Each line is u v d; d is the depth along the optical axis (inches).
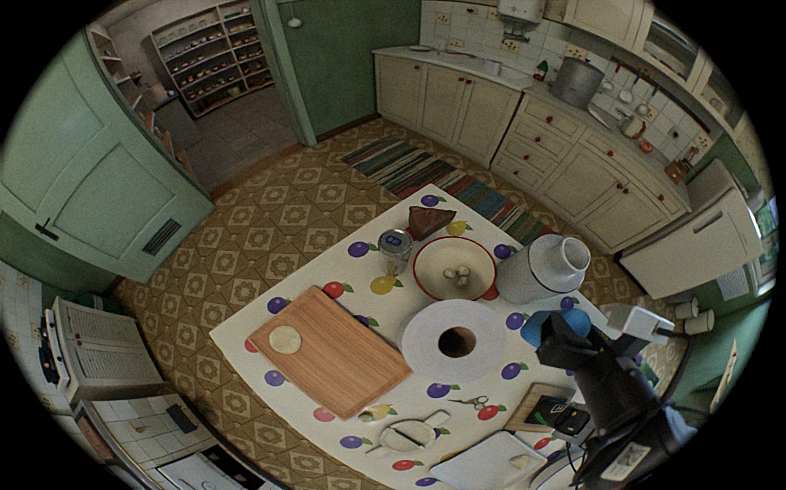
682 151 21.70
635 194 31.51
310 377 15.58
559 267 12.75
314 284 19.99
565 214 52.90
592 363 4.82
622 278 46.47
